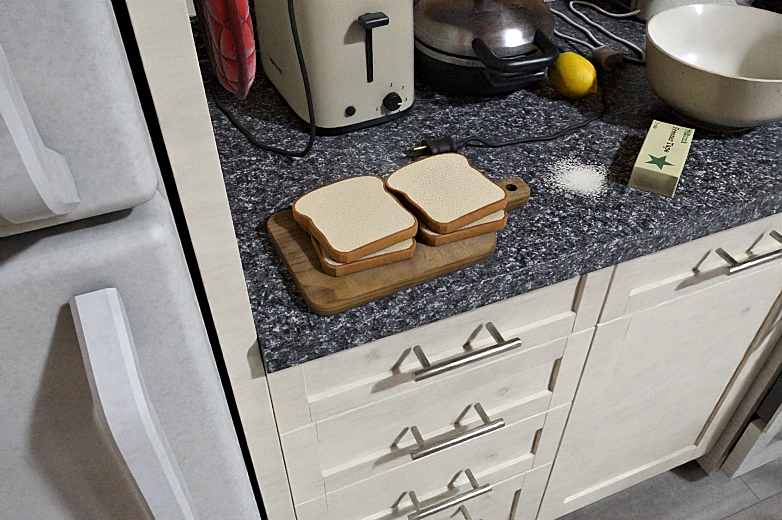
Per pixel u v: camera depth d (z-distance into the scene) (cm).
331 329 63.4
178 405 44.8
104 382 34.2
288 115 92.5
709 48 97.0
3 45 26.8
